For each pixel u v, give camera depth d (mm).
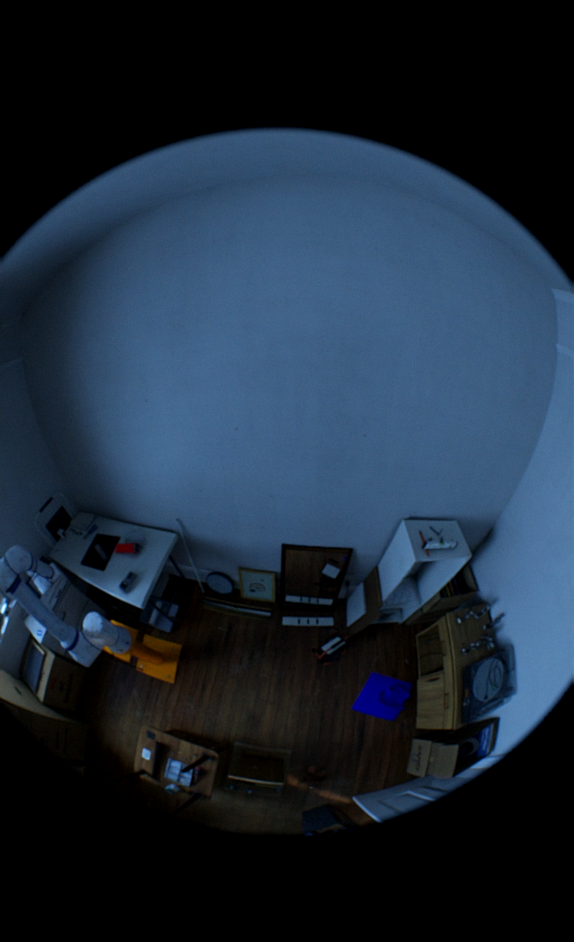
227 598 1807
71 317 602
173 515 1413
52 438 1156
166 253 476
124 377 850
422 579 1330
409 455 922
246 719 936
